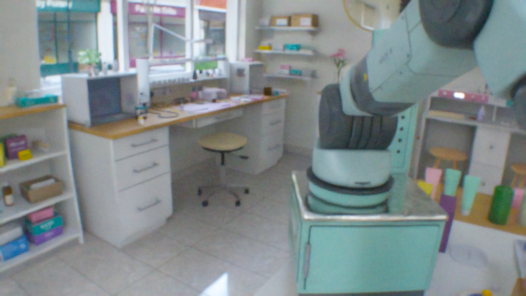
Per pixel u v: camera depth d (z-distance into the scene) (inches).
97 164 81.15
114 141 76.32
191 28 126.25
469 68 13.19
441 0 10.26
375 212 22.72
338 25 142.05
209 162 145.30
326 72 149.89
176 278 75.50
